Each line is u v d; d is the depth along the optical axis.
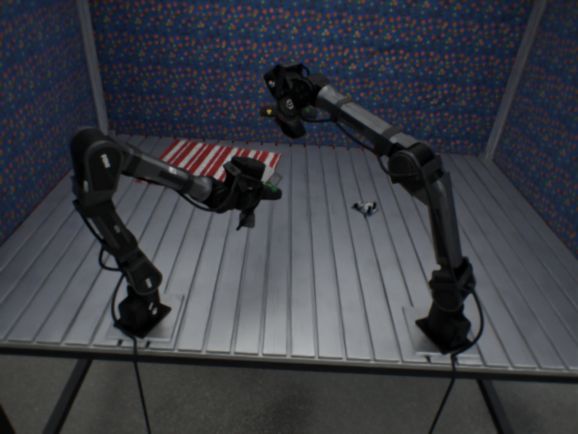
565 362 0.939
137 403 1.755
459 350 0.893
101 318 0.977
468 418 1.780
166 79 1.667
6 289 1.026
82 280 1.066
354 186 1.535
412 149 0.840
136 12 1.538
